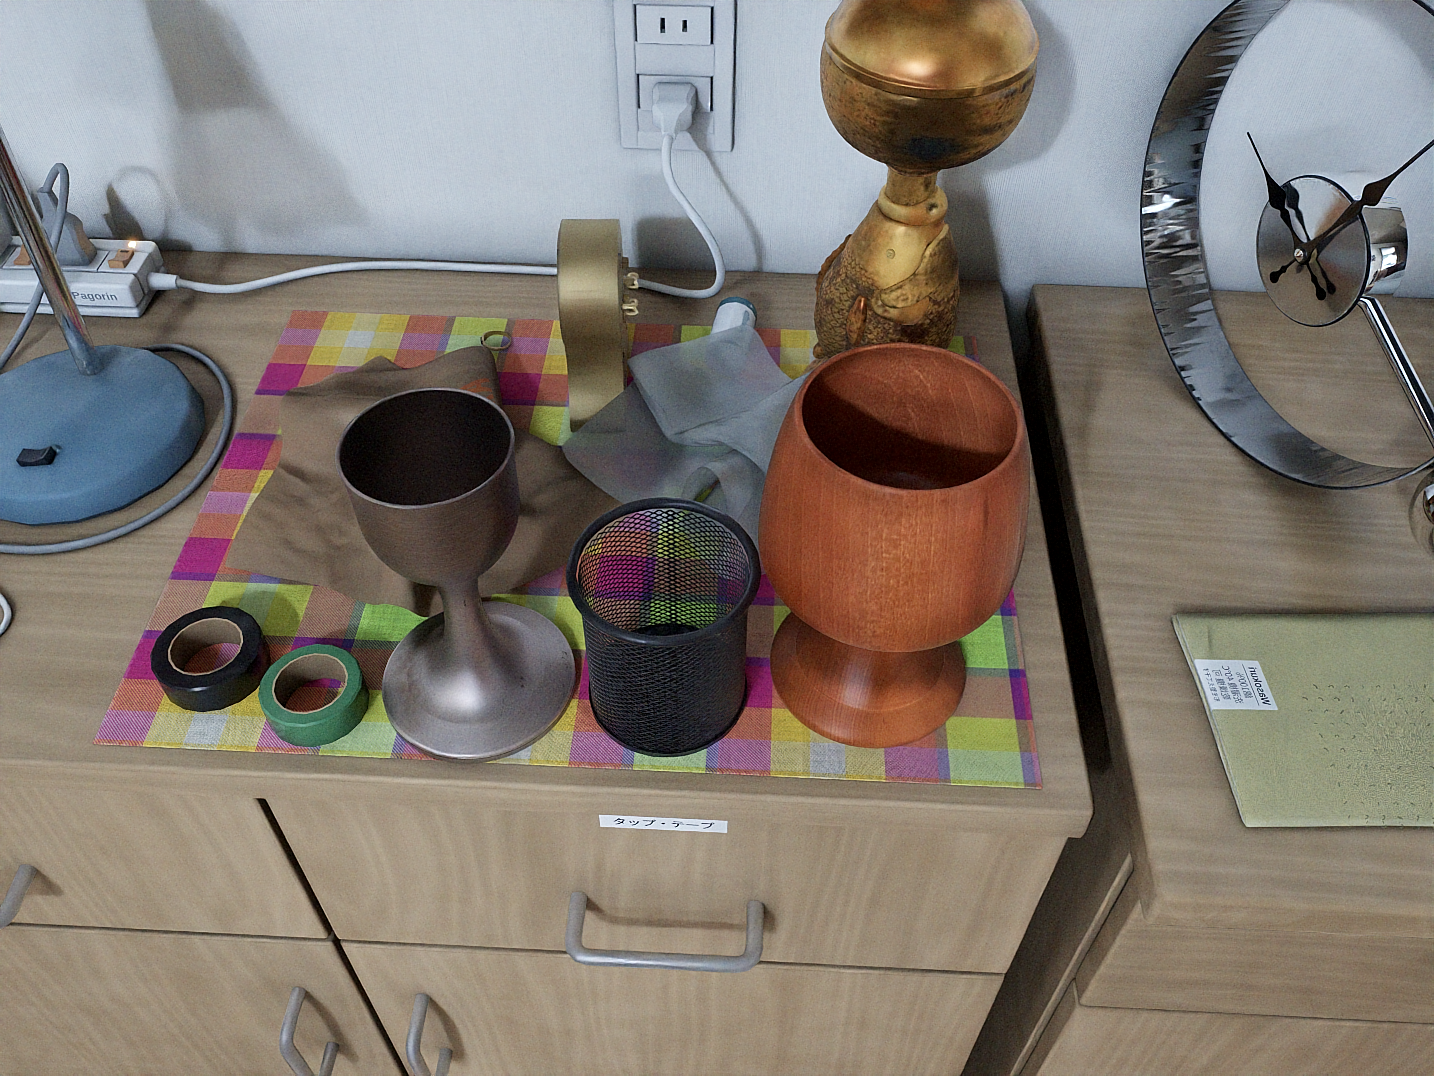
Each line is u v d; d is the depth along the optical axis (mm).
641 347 827
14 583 684
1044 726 626
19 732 618
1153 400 798
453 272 885
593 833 653
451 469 569
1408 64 756
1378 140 794
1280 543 714
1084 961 731
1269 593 688
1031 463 759
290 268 886
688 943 749
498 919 737
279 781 607
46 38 786
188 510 723
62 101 819
